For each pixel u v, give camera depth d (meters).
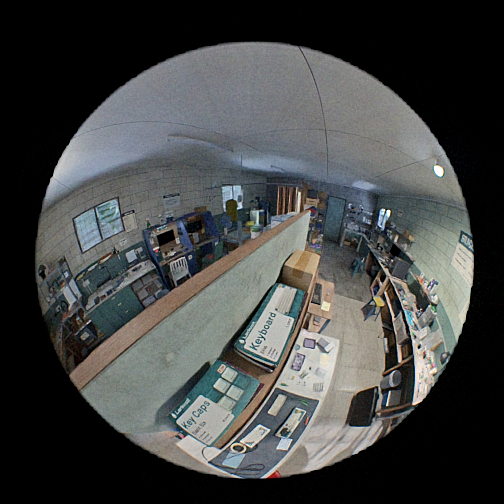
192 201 2.730
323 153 1.415
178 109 0.350
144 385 0.075
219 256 2.893
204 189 2.902
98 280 1.081
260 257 0.332
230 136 1.120
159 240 2.190
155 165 1.491
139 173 1.336
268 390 0.209
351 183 3.144
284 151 1.702
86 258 0.801
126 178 1.145
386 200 2.416
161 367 0.115
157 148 0.896
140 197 1.582
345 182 3.333
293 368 0.702
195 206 2.863
